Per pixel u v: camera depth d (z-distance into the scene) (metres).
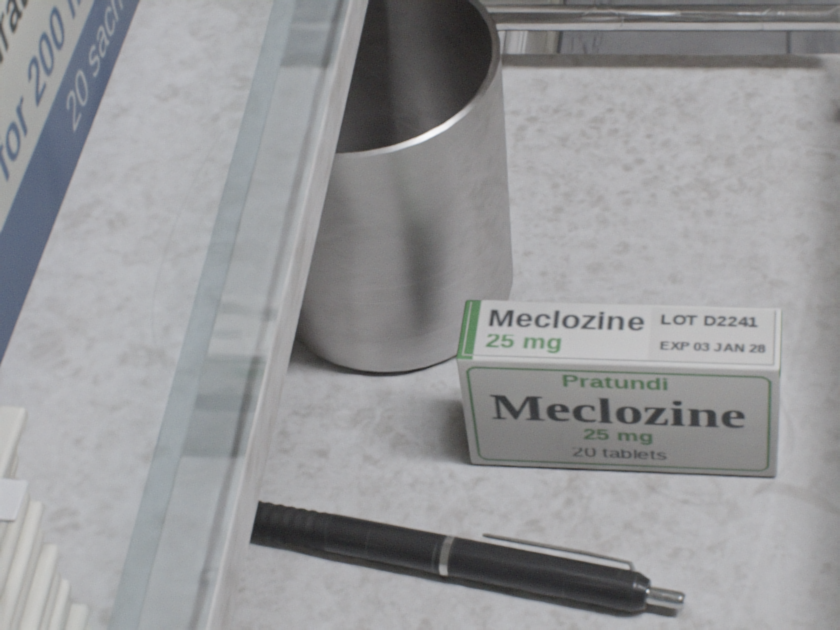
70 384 0.335
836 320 0.563
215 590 0.306
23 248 0.346
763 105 0.621
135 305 0.345
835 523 0.519
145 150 0.370
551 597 0.513
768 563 0.513
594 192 0.605
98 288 0.349
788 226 0.588
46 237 0.356
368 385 0.565
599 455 0.532
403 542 0.518
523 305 0.521
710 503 0.527
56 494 0.320
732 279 0.577
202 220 0.357
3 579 0.265
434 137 0.504
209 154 0.367
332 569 0.526
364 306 0.544
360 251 0.527
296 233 0.353
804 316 0.565
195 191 0.362
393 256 0.529
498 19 0.627
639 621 0.506
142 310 0.344
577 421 0.523
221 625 0.308
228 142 0.369
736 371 0.501
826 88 0.623
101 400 0.332
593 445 0.530
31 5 0.344
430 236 0.528
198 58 0.385
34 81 0.347
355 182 0.508
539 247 0.593
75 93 0.366
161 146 0.370
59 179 0.360
